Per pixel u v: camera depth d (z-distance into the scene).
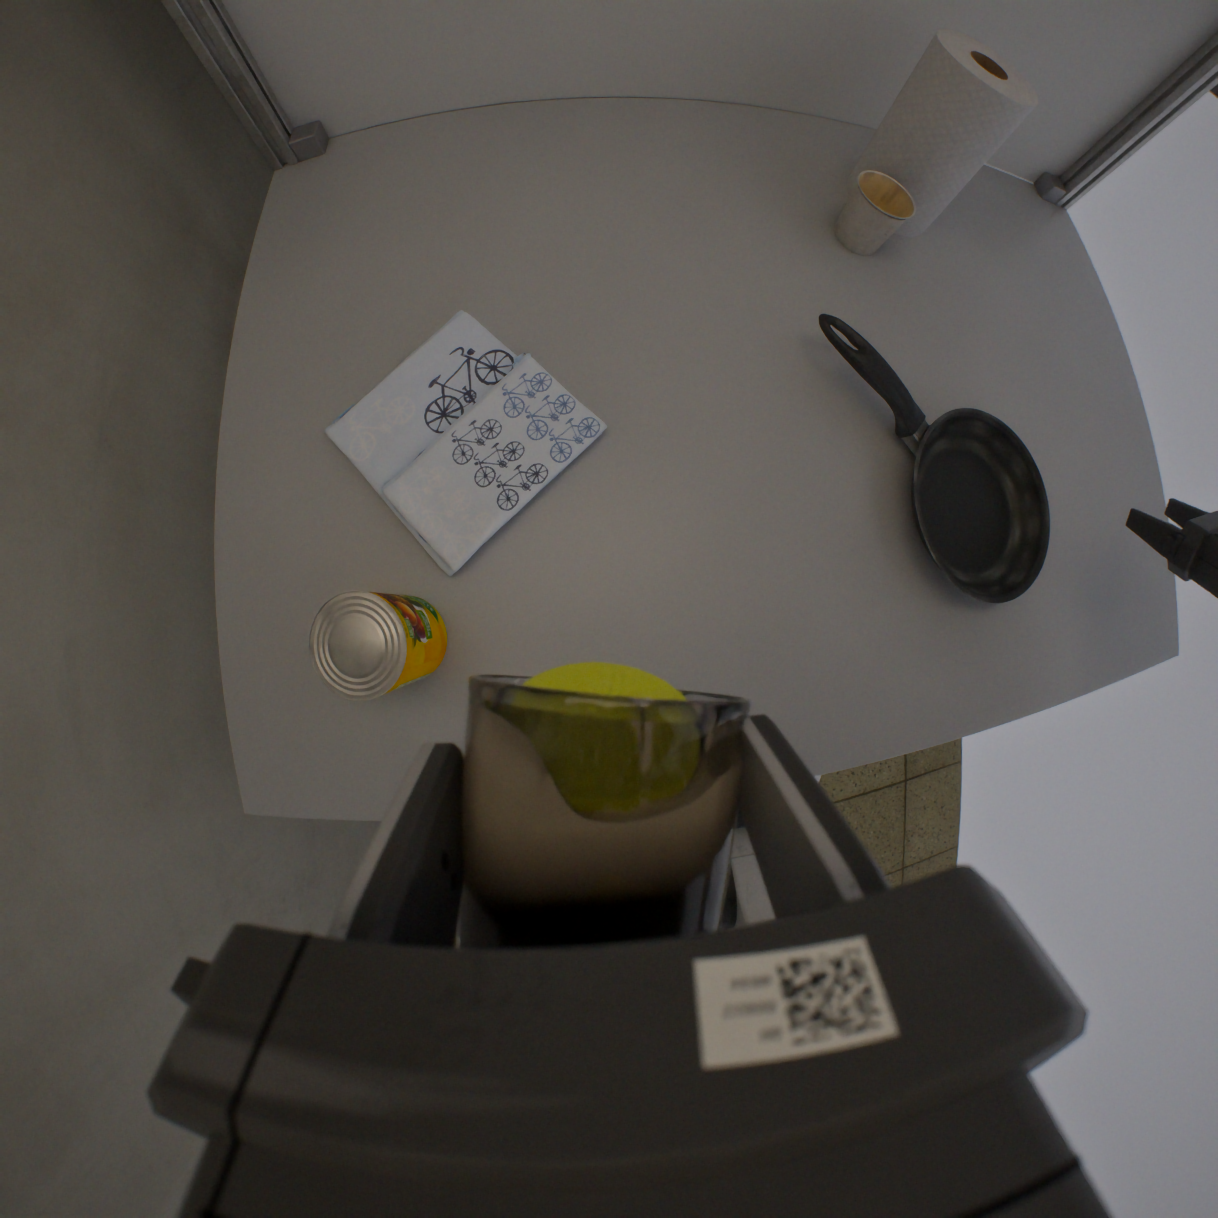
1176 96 0.207
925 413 0.436
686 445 0.421
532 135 0.436
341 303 0.415
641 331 0.426
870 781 1.183
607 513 0.415
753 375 0.428
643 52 0.376
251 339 0.408
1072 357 0.458
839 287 0.440
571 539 0.412
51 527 0.284
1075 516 0.443
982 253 0.459
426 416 0.405
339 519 0.404
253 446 0.403
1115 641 0.438
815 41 0.339
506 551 0.409
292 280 0.414
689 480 0.420
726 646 0.414
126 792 0.335
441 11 0.290
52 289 0.247
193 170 0.408
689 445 0.421
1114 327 0.471
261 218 0.416
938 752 1.197
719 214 0.439
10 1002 0.134
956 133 0.284
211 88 0.382
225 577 0.395
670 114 0.447
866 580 0.423
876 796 1.182
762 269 0.436
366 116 0.410
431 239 0.422
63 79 0.168
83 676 0.311
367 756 0.394
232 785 0.511
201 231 0.461
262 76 0.298
